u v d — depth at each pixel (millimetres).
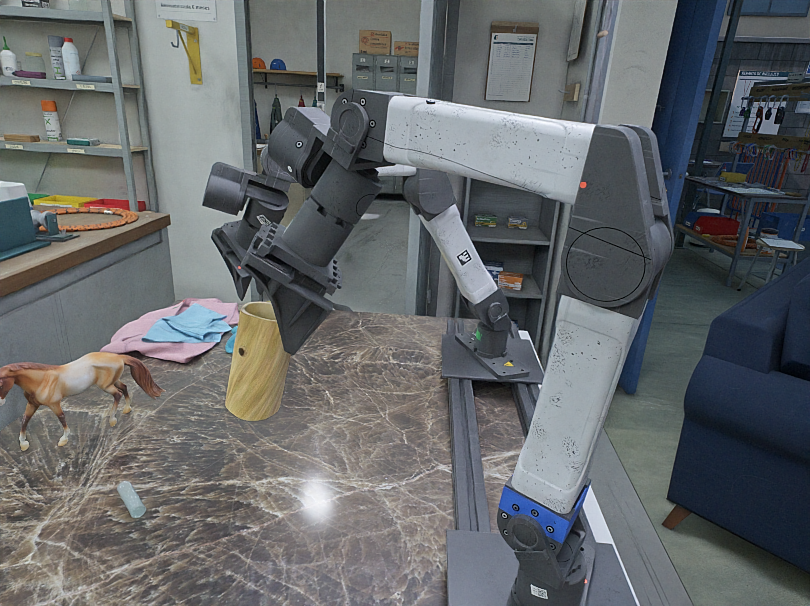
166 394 985
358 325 1331
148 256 1759
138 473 781
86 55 2767
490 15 2573
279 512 720
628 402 2550
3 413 1209
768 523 1511
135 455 818
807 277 1430
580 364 432
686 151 2220
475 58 2641
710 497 1611
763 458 1464
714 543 1739
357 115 469
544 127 399
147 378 904
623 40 1952
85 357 840
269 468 803
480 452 800
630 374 2587
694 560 1668
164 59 2745
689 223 5232
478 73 2663
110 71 2784
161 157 2917
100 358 841
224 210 815
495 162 428
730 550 1715
